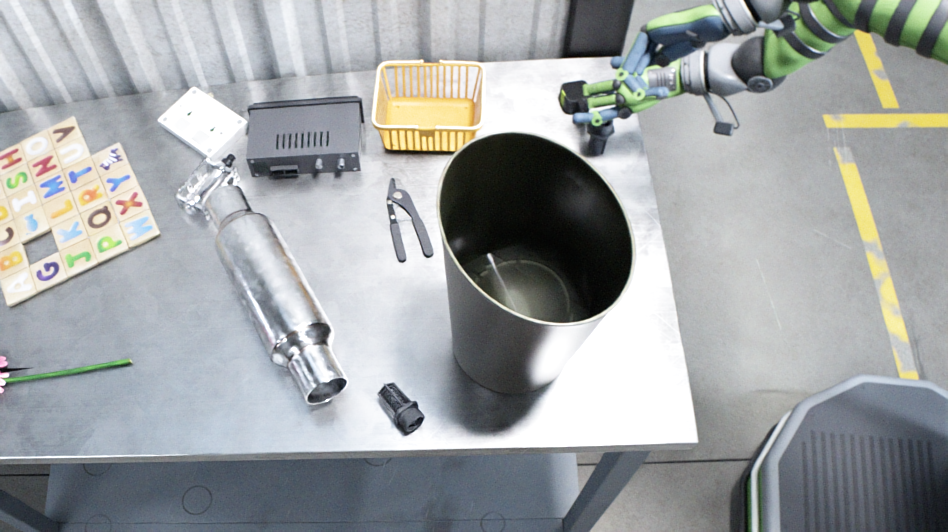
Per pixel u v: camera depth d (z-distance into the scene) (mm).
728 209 2151
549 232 1046
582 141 1258
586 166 903
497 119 1300
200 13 1312
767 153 2194
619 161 1234
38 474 2220
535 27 1298
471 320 962
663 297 1140
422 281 1214
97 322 1286
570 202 972
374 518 1831
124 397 1229
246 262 1167
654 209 1193
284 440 1160
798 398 1931
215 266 1286
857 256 2035
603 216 922
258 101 1397
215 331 1243
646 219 1189
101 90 1480
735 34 863
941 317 1933
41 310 1313
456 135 1232
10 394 1266
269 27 1313
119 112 1444
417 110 1329
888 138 2146
